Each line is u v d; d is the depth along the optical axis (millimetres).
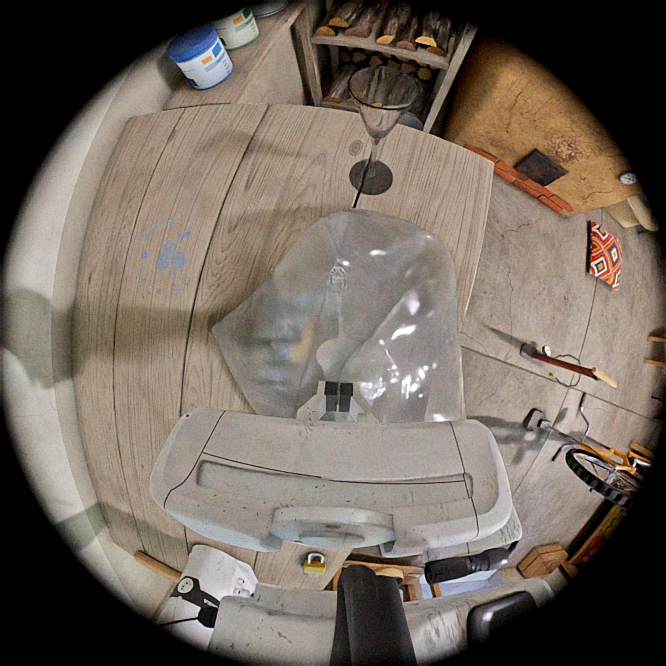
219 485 94
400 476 102
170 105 311
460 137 833
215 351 300
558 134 508
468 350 1122
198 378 307
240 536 73
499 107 551
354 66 822
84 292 305
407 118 826
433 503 90
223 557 353
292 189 268
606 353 1055
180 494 77
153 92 267
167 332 302
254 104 250
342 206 268
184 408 316
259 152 262
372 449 116
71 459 326
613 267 877
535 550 1271
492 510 79
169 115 253
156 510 364
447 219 263
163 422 324
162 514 364
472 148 868
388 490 98
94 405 336
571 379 1102
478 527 74
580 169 588
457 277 272
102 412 336
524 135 620
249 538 73
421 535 75
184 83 301
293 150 260
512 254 1038
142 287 296
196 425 121
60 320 288
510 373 1121
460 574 64
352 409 167
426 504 90
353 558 1365
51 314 264
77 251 290
